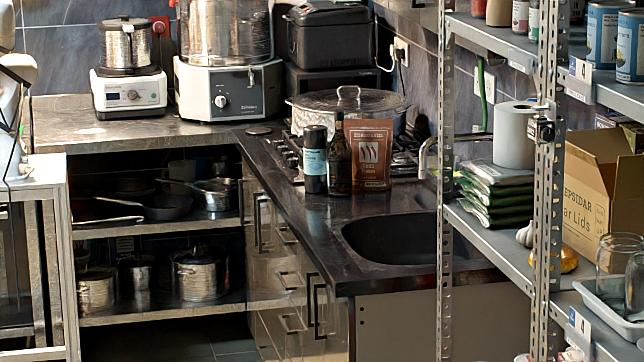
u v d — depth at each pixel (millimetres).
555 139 2182
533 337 2362
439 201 2872
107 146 4666
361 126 3902
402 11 3478
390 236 3705
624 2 2111
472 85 3974
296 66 4898
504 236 2625
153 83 4950
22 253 4706
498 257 2522
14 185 4133
